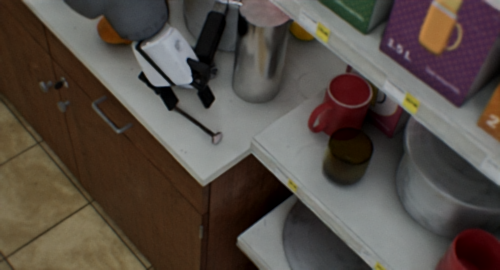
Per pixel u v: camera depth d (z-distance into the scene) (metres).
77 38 1.478
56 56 1.641
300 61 1.488
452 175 1.053
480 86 0.832
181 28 1.520
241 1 1.269
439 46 0.794
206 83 1.239
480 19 0.728
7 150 2.306
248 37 1.264
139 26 1.155
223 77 1.444
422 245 1.142
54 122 2.001
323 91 1.325
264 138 1.247
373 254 1.126
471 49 0.761
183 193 1.461
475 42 0.751
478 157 0.811
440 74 0.818
